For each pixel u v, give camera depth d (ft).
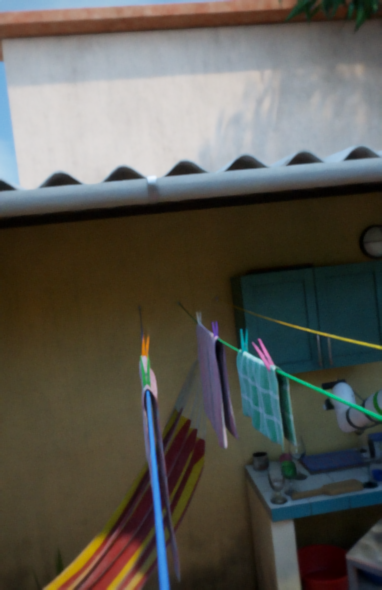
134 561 6.078
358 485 7.453
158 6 12.469
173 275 8.755
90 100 12.973
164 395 8.793
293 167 4.281
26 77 12.769
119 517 6.464
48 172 12.897
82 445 8.648
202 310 8.833
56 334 8.545
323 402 9.144
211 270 8.832
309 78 13.647
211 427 8.909
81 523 8.682
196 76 13.281
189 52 13.242
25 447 8.535
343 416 7.299
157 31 13.128
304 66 13.621
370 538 6.480
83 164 12.996
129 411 8.728
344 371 9.175
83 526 8.688
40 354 8.522
